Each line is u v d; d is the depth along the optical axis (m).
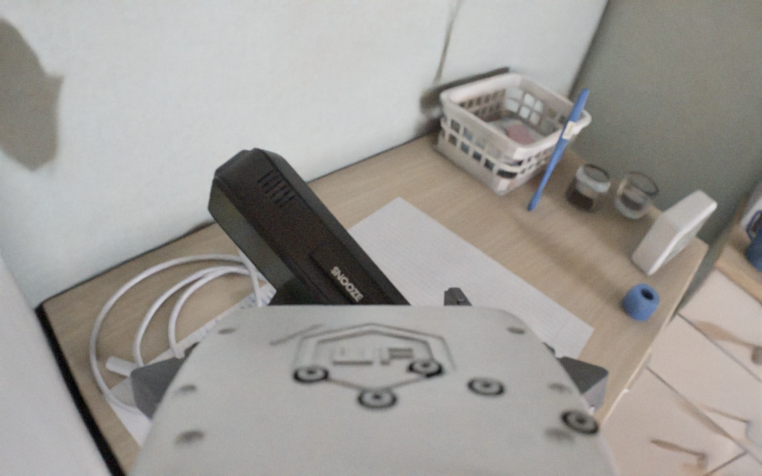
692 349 0.811
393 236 0.572
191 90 0.412
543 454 0.075
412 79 0.643
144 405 0.136
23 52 0.279
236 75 0.438
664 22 0.883
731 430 0.797
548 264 0.587
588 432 0.083
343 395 0.092
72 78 0.320
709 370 0.796
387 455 0.073
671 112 0.957
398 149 0.709
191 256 0.487
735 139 0.873
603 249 0.629
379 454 0.073
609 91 1.046
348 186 0.625
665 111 0.967
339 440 0.077
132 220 0.450
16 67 0.281
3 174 0.318
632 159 1.075
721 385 0.786
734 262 0.691
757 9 0.733
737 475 0.815
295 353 0.113
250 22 0.410
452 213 0.624
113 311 0.426
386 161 0.681
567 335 0.508
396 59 0.593
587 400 0.139
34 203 0.355
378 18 0.523
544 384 0.101
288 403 0.089
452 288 0.219
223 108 0.452
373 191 0.627
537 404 0.091
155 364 0.150
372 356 0.111
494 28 0.704
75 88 0.327
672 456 0.931
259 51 0.439
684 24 0.854
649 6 0.891
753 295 0.677
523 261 0.582
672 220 0.554
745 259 0.704
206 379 0.100
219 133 0.468
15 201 0.339
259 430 0.080
